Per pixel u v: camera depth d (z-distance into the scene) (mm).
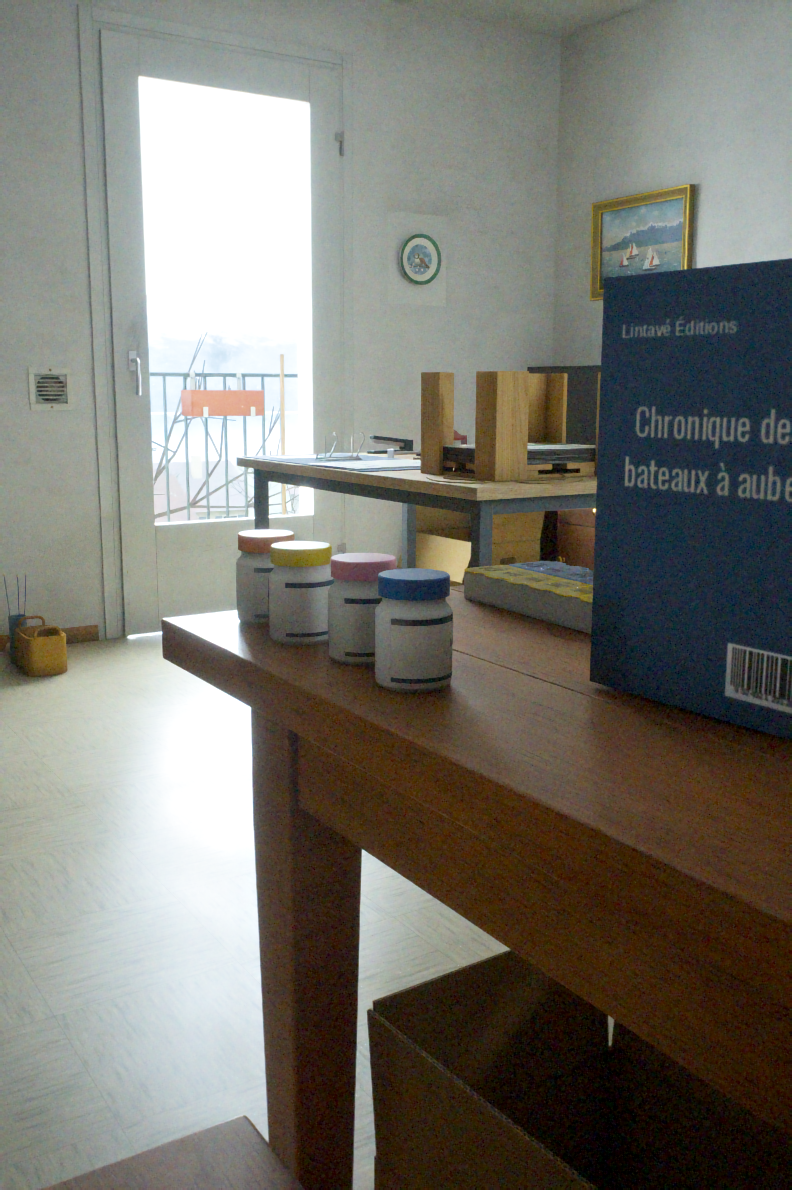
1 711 3232
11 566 3939
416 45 4474
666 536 613
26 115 3735
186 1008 1690
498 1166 776
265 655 743
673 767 526
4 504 3893
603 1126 1093
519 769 523
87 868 2180
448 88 4583
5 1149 1376
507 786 503
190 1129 1414
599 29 4646
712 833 448
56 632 3728
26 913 1993
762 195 4040
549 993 1029
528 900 593
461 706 626
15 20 3672
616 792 493
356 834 748
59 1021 1654
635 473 626
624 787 500
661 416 607
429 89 4536
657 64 4399
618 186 4639
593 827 456
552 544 5141
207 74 4012
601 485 648
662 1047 516
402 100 4478
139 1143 1388
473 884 635
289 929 838
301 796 813
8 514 3906
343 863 850
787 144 3931
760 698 573
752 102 4038
